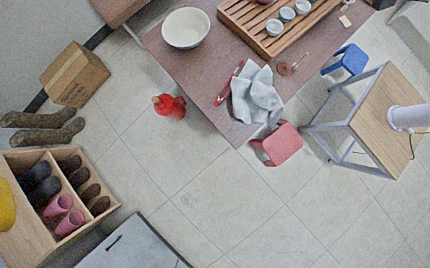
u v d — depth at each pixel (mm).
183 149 1046
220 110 540
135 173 1033
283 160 833
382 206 1009
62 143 988
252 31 508
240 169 1037
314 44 560
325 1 568
